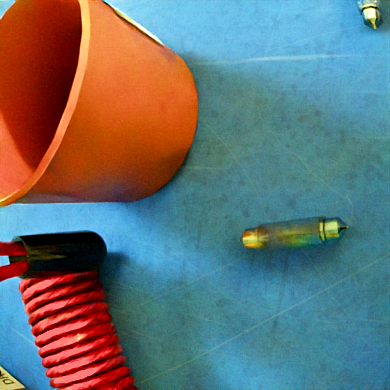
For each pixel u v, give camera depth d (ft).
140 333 0.476
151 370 0.464
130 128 0.354
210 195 0.442
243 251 0.416
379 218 0.348
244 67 0.433
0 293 0.657
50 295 0.424
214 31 0.458
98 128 0.320
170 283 0.459
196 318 0.438
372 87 0.359
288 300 0.386
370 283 0.346
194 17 0.475
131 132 0.358
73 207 0.554
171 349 0.451
